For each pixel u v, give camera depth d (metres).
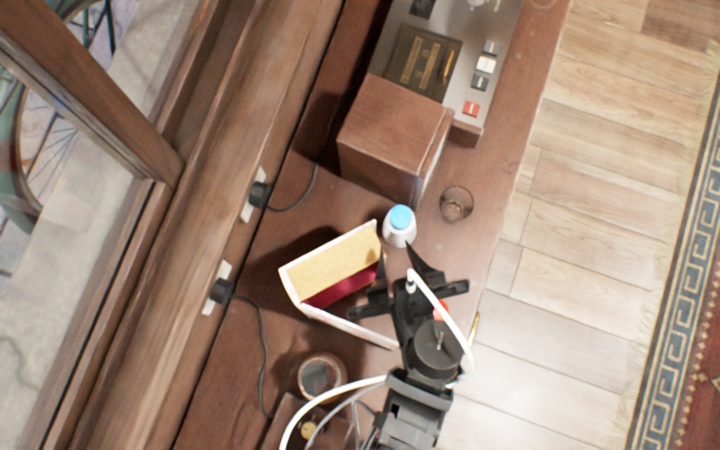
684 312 1.890
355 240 0.980
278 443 1.079
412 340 0.798
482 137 1.223
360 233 0.982
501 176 1.206
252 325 1.157
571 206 1.970
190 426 1.122
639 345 1.877
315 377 1.013
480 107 1.146
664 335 1.878
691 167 1.985
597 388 1.856
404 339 0.856
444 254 1.177
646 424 1.827
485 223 1.188
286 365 1.141
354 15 1.282
